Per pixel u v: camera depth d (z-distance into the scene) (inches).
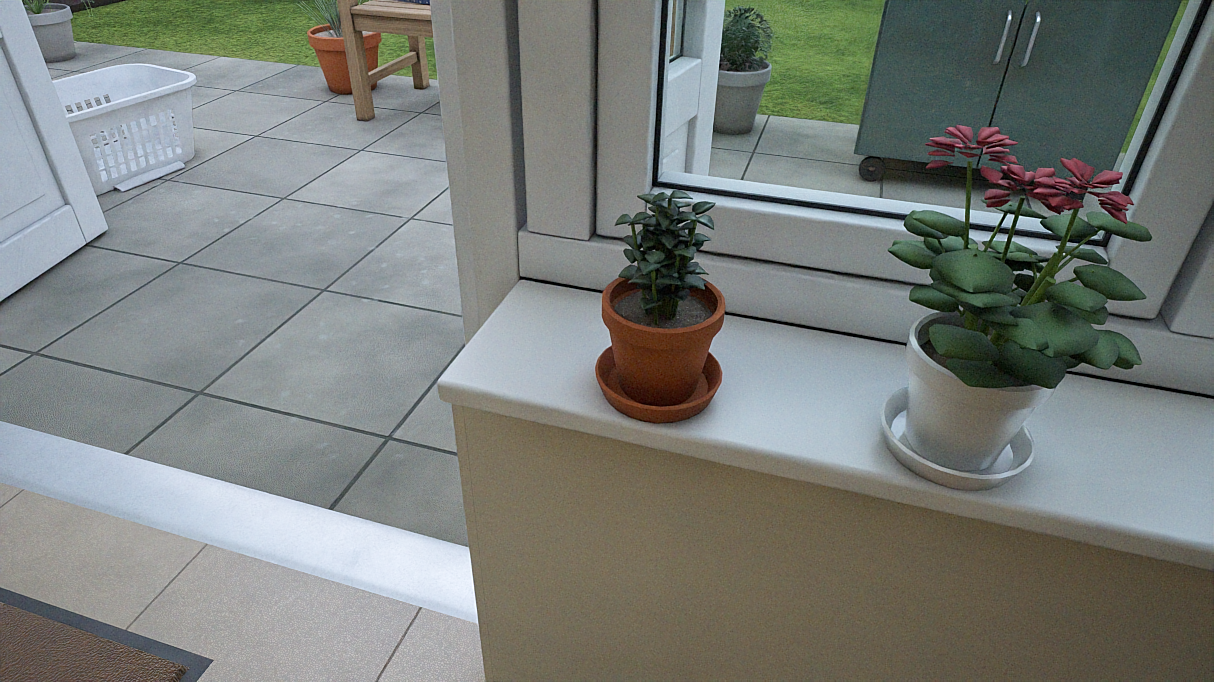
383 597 47.73
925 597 27.69
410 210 93.95
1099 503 22.43
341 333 71.74
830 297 29.00
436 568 49.35
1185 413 25.86
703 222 22.45
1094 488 22.93
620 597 33.08
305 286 78.75
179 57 150.54
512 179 30.52
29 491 54.83
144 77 107.72
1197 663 25.55
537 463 30.17
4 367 66.90
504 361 27.94
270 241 86.87
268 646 44.86
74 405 62.75
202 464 57.25
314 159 107.34
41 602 47.14
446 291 78.20
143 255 83.87
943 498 22.96
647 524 30.11
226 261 82.94
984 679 29.00
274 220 91.31
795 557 28.61
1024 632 27.14
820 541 27.80
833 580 28.64
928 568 26.92
